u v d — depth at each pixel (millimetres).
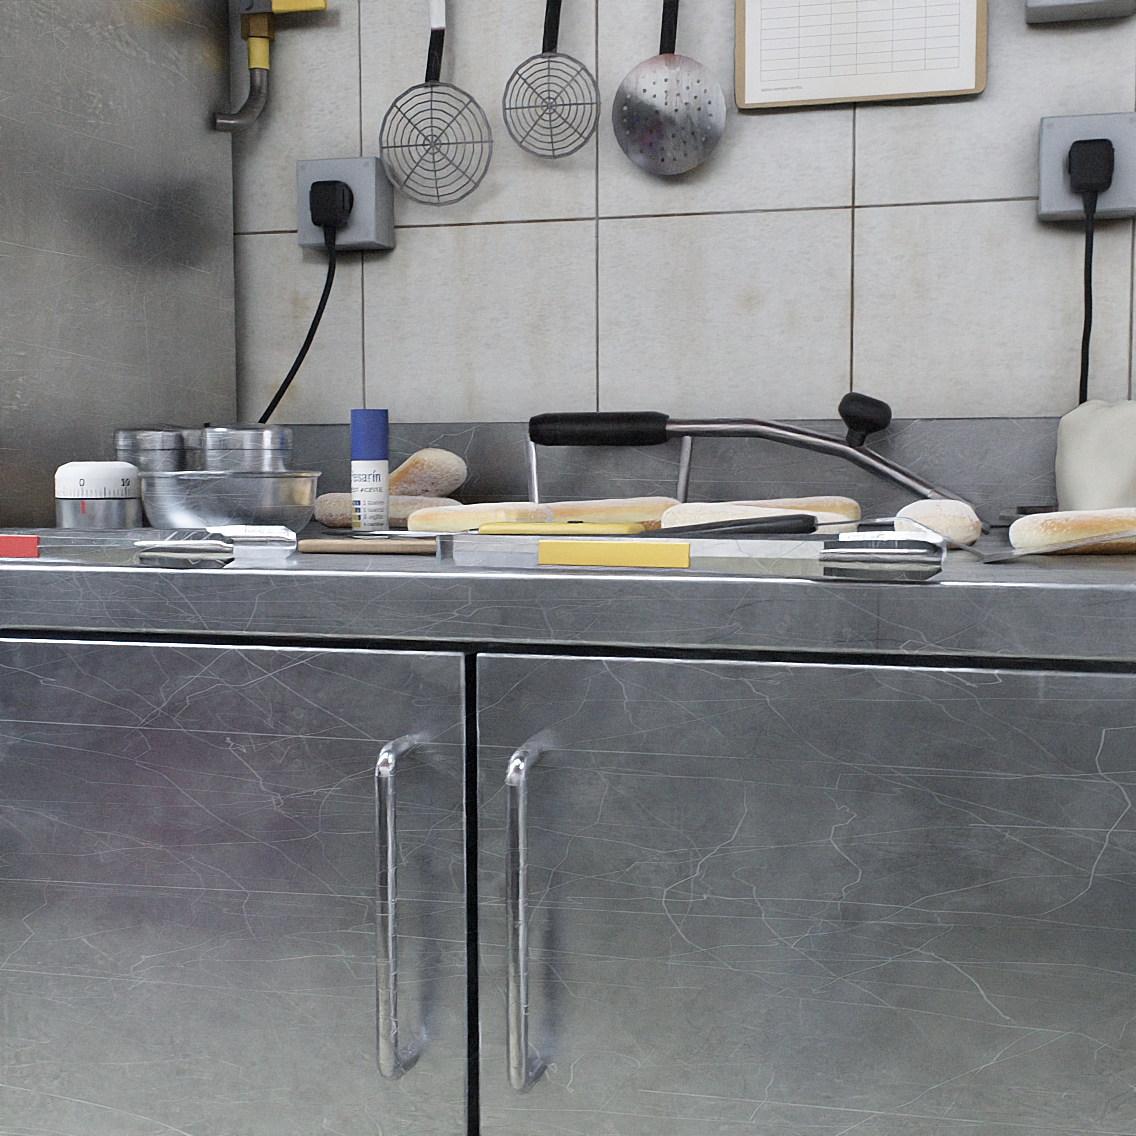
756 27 1518
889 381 1525
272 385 1695
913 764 845
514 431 1583
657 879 886
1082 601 815
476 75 1614
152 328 1503
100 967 983
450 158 1627
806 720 858
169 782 963
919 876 847
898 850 850
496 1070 918
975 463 1468
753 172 1547
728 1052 881
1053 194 1423
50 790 985
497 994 915
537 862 904
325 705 932
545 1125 912
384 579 916
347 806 933
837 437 1412
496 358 1627
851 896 858
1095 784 821
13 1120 1006
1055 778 826
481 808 911
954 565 948
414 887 925
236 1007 960
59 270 1358
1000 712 831
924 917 848
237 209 1693
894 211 1514
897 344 1521
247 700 946
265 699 942
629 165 1578
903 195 1511
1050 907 831
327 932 941
